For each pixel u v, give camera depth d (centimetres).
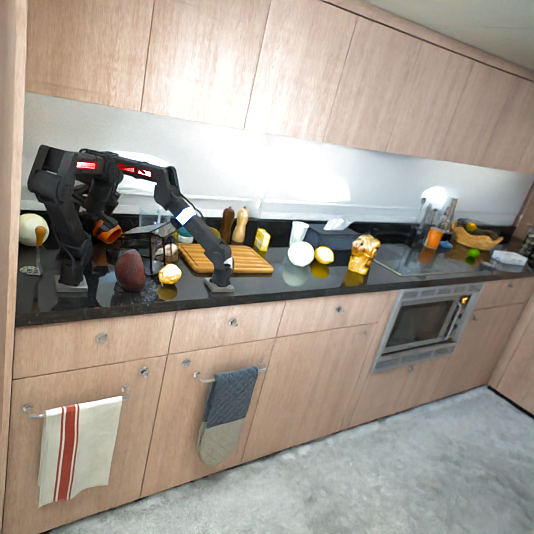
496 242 292.2
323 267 203.7
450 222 292.7
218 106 165.4
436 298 234.0
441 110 229.9
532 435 283.6
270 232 230.1
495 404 306.3
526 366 298.5
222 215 211.5
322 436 231.8
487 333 284.4
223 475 201.6
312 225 230.1
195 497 189.3
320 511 197.0
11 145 103.7
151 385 156.3
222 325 162.2
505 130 266.1
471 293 251.4
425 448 249.8
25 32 95.4
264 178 220.1
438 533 200.7
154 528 173.3
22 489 146.0
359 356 219.0
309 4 167.8
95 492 163.6
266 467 212.1
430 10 169.3
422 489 222.0
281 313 176.3
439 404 290.3
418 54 206.0
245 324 168.2
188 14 147.0
